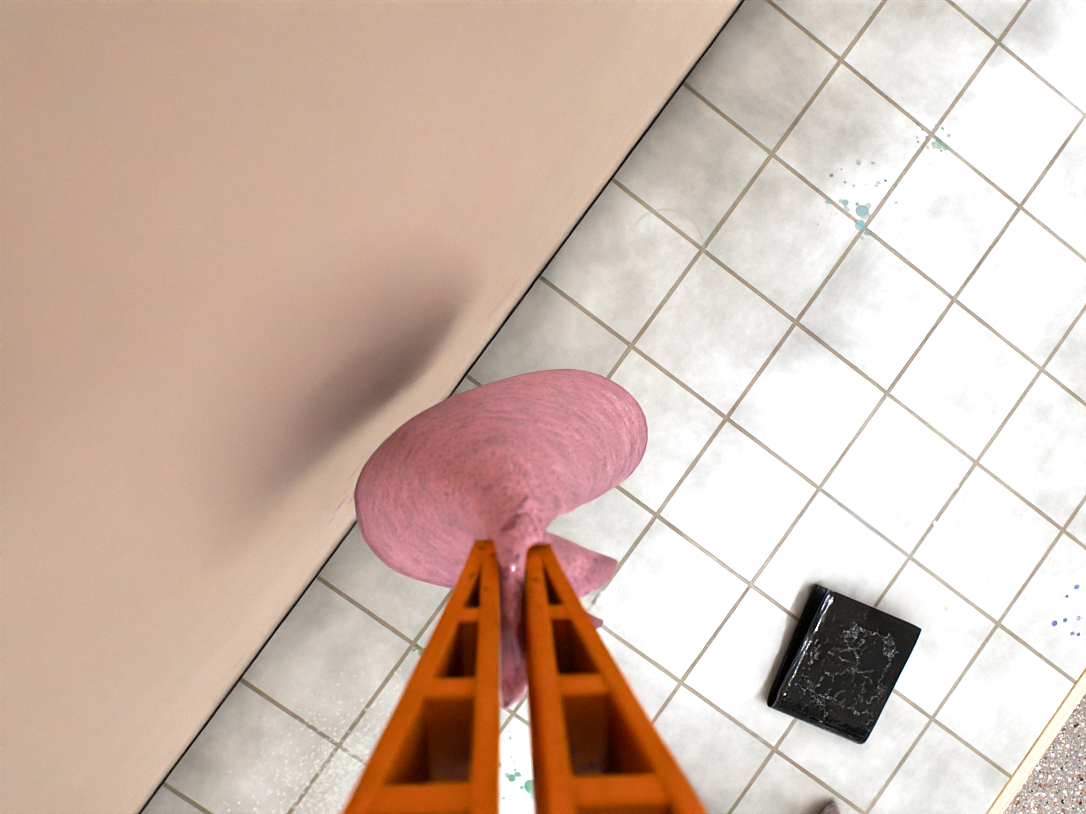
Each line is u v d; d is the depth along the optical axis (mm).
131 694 207
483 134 151
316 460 224
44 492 86
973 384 522
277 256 100
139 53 55
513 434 137
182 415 107
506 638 92
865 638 495
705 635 508
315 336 140
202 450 125
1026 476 527
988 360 523
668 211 502
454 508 119
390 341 205
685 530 506
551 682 66
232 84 67
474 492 111
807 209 510
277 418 154
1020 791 1493
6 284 58
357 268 135
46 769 176
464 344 375
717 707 509
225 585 225
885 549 518
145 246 71
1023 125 523
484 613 78
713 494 507
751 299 507
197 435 118
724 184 505
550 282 495
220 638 290
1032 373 526
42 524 90
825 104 510
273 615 416
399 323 200
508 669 92
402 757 58
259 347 117
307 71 77
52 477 85
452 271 219
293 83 76
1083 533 531
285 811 485
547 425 156
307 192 95
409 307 198
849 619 493
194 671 286
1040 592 529
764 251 508
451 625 76
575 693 65
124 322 77
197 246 80
